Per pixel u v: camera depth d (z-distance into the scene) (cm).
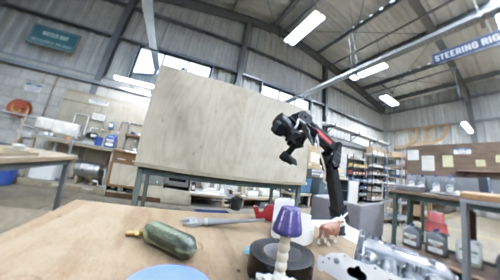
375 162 737.5
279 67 579.1
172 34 435.4
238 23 531.6
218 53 487.9
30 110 263.3
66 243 26.5
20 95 261.6
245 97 178.2
